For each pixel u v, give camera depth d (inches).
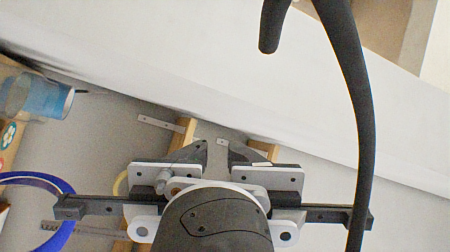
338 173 39.88
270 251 3.99
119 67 11.89
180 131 26.44
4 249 25.24
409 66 47.92
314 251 38.77
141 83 15.20
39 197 26.11
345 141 13.95
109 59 10.66
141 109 29.28
